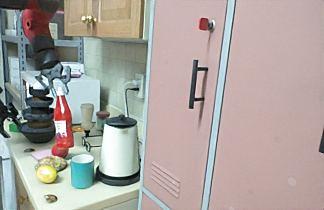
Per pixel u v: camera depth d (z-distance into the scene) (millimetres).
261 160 508
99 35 1077
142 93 1323
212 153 608
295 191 459
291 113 453
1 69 2532
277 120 475
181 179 706
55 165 993
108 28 1008
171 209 759
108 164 934
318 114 419
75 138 1356
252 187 529
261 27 484
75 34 1294
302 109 438
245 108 527
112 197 872
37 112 1223
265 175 503
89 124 1364
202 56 608
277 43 463
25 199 1029
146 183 850
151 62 772
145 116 822
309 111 429
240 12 517
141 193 881
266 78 485
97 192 886
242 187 549
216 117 589
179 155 705
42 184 908
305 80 430
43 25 965
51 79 973
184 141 683
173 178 733
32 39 956
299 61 435
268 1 469
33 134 1190
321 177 423
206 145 622
